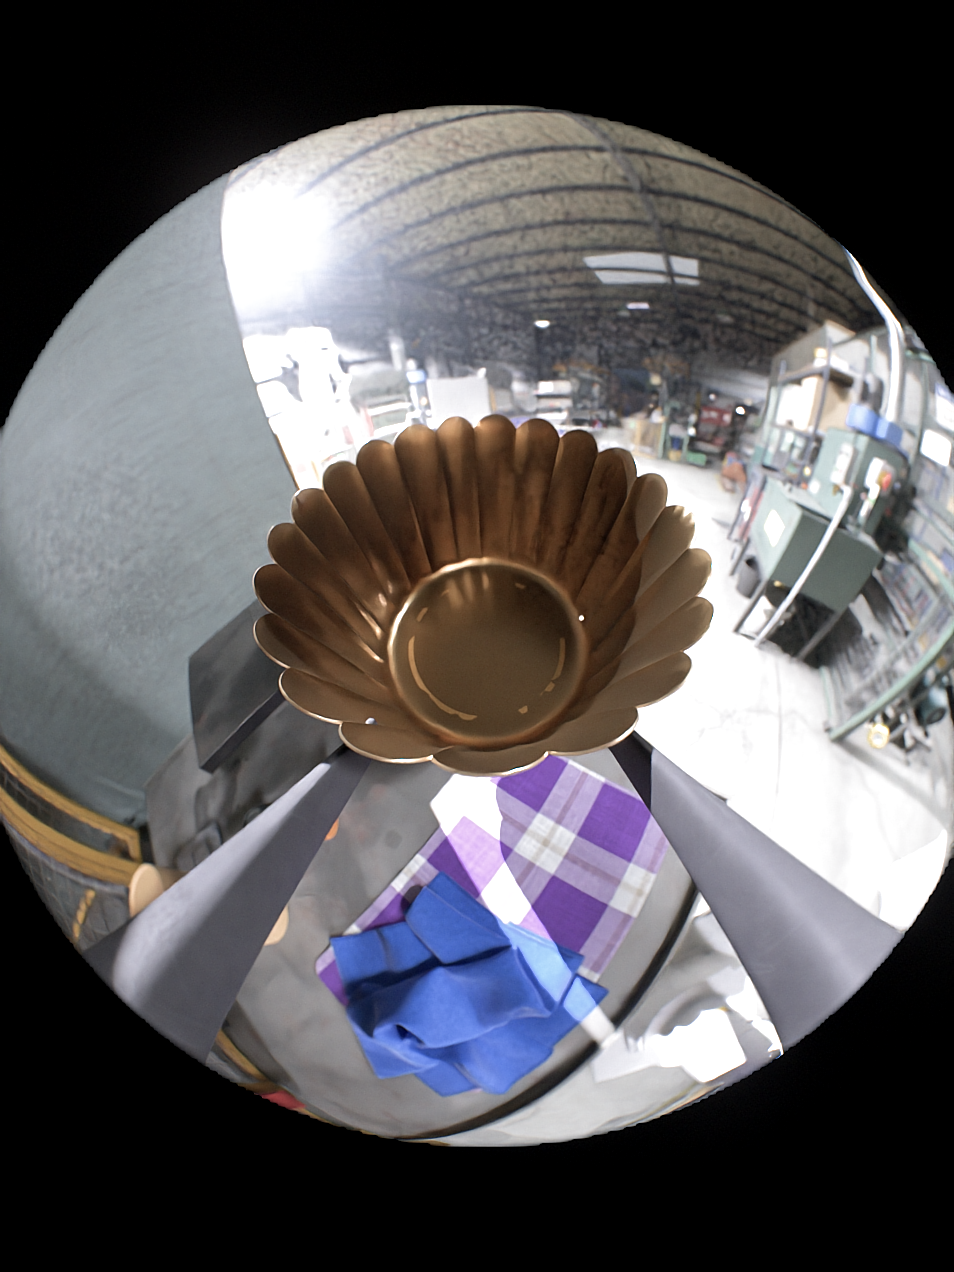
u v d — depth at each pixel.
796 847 0.470
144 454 0.156
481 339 6.168
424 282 3.680
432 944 0.136
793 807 0.589
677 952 0.141
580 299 4.907
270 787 0.260
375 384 3.180
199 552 0.282
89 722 0.147
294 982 0.093
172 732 0.293
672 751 0.945
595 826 0.210
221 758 0.170
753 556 1.497
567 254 2.682
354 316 3.294
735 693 1.051
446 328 5.129
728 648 1.248
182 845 0.177
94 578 0.144
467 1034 0.069
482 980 0.107
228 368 0.190
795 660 1.065
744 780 0.760
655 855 0.176
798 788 0.631
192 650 0.311
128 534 0.177
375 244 1.899
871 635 0.696
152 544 0.214
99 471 0.106
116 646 0.192
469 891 0.181
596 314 6.107
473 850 0.210
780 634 1.227
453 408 2.882
